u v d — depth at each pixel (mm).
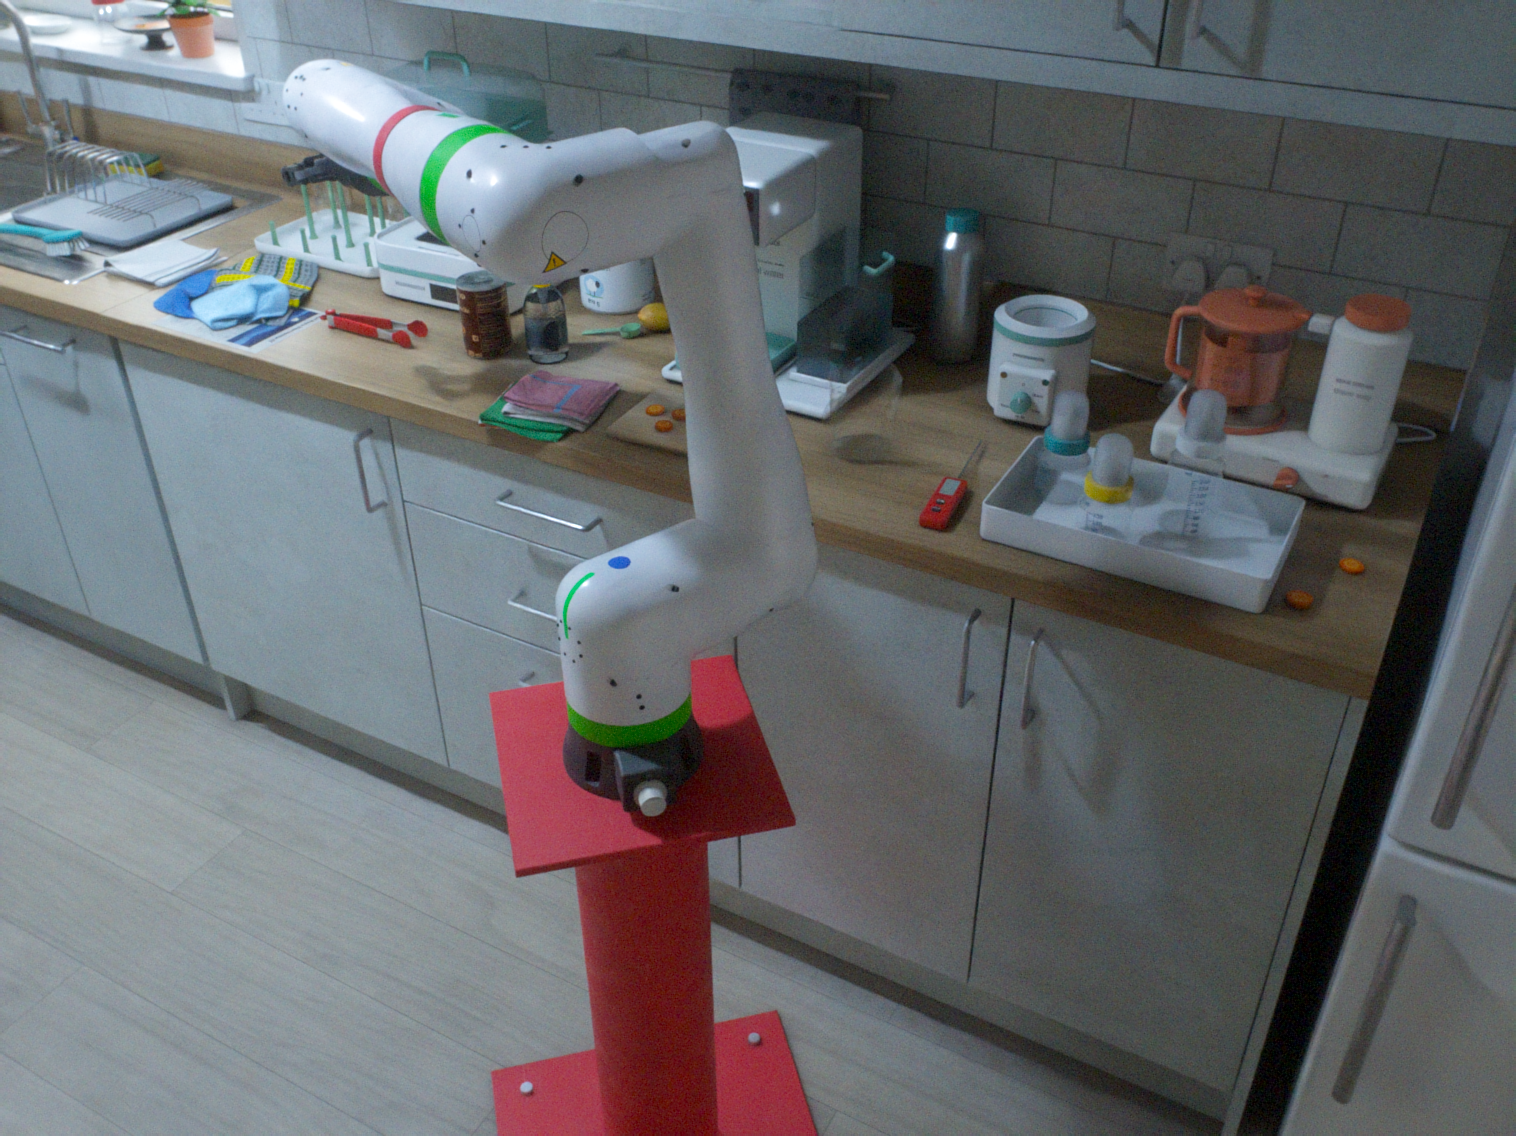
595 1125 2031
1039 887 1891
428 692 2386
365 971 2286
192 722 2818
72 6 3116
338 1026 2195
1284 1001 2221
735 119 2143
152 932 2359
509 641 2204
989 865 1918
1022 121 1994
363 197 2698
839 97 2042
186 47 2790
